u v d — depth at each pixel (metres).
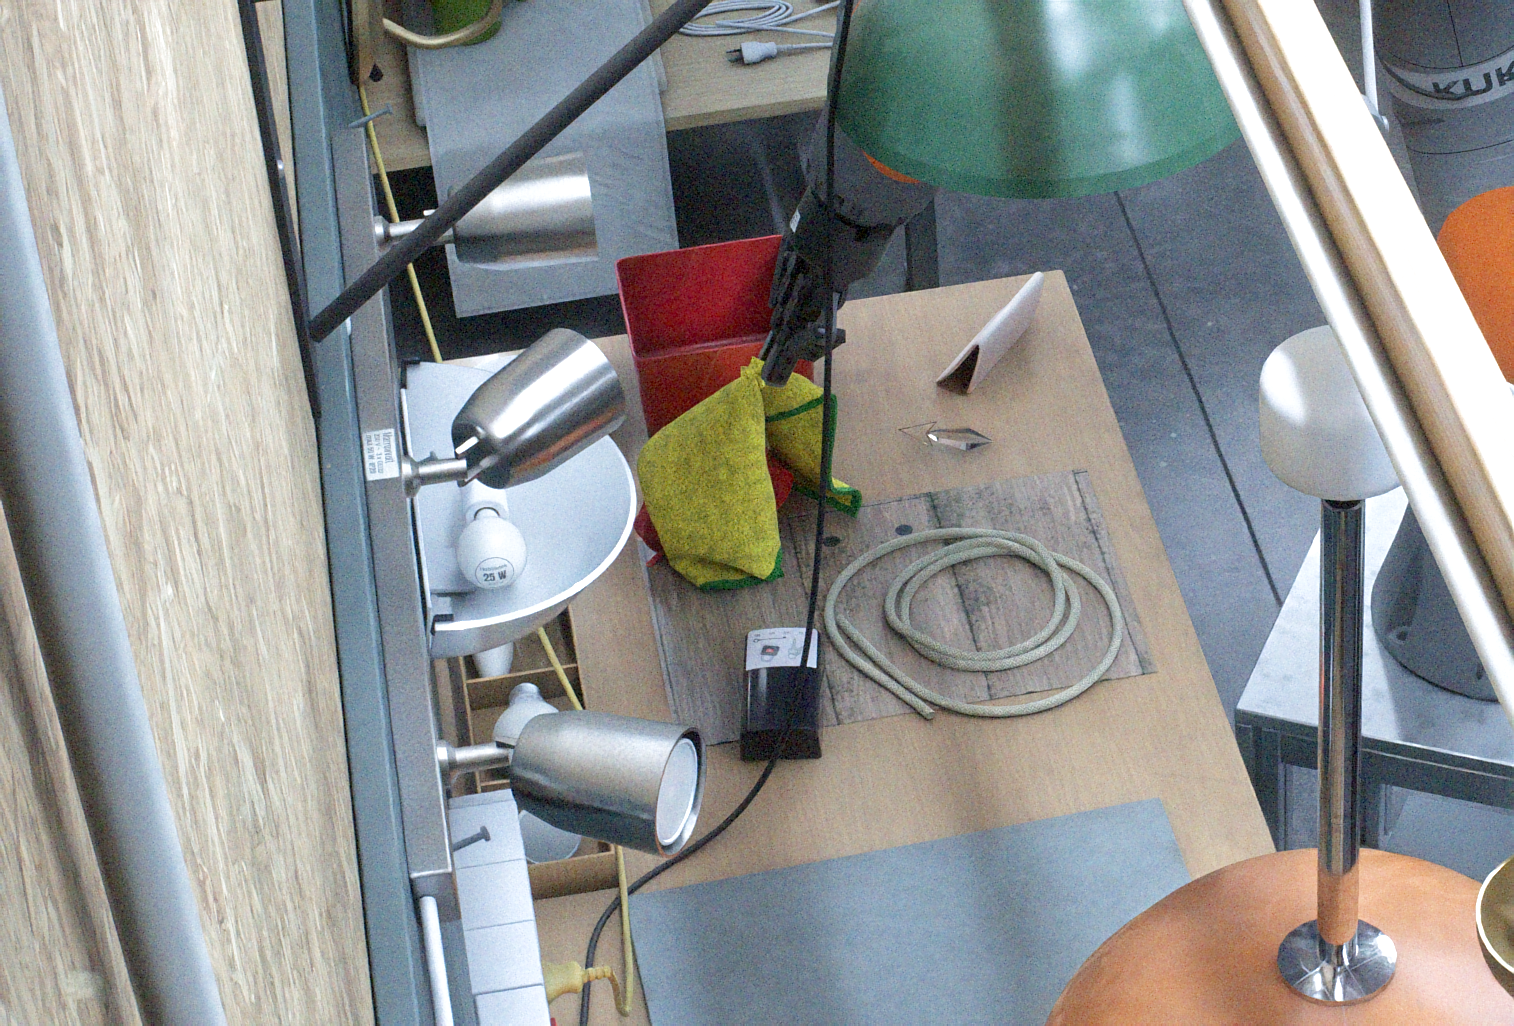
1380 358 1.392
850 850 2.763
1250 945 2.045
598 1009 2.633
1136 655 2.934
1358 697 1.902
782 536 3.048
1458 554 1.303
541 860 2.736
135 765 0.667
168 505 0.995
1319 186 1.465
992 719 2.877
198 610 1.036
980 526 3.058
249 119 1.670
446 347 4.590
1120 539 3.047
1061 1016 2.090
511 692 2.862
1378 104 5.018
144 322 1.004
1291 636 3.235
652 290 3.206
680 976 2.651
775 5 4.628
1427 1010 2.008
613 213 4.500
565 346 1.953
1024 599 2.987
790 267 2.916
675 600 2.984
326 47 2.304
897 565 3.019
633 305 3.209
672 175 4.885
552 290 4.542
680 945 2.676
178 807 0.892
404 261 1.835
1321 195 1.464
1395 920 2.060
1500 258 2.911
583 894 2.724
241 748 1.107
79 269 0.856
